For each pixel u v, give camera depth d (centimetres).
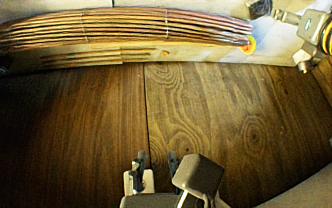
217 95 53.1
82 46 42.7
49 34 27.0
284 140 47.4
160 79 53.1
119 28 30.4
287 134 48.9
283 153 44.7
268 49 55.7
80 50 44.1
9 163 31.3
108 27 29.9
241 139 45.8
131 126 43.5
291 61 65.7
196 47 51.8
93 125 41.9
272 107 54.2
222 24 34.6
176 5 35.3
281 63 67.0
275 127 49.7
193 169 7.4
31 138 36.5
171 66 56.8
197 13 33.3
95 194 32.9
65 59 45.6
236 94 54.6
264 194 37.2
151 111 46.7
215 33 35.4
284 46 53.9
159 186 36.4
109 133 41.5
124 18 29.7
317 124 53.7
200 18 33.1
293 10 36.1
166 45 46.1
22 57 39.7
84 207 30.7
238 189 37.7
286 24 42.1
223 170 7.7
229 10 37.4
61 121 40.8
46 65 46.6
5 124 36.4
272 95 57.5
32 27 27.0
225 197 36.3
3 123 36.4
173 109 48.0
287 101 57.3
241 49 49.9
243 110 51.4
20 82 44.7
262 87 58.7
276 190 38.0
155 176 37.6
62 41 29.9
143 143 41.6
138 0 32.7
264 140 46.5
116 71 52.4
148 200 11.8
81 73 50.2
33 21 24.9
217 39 37.1
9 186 28.2
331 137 51.2
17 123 37.6
